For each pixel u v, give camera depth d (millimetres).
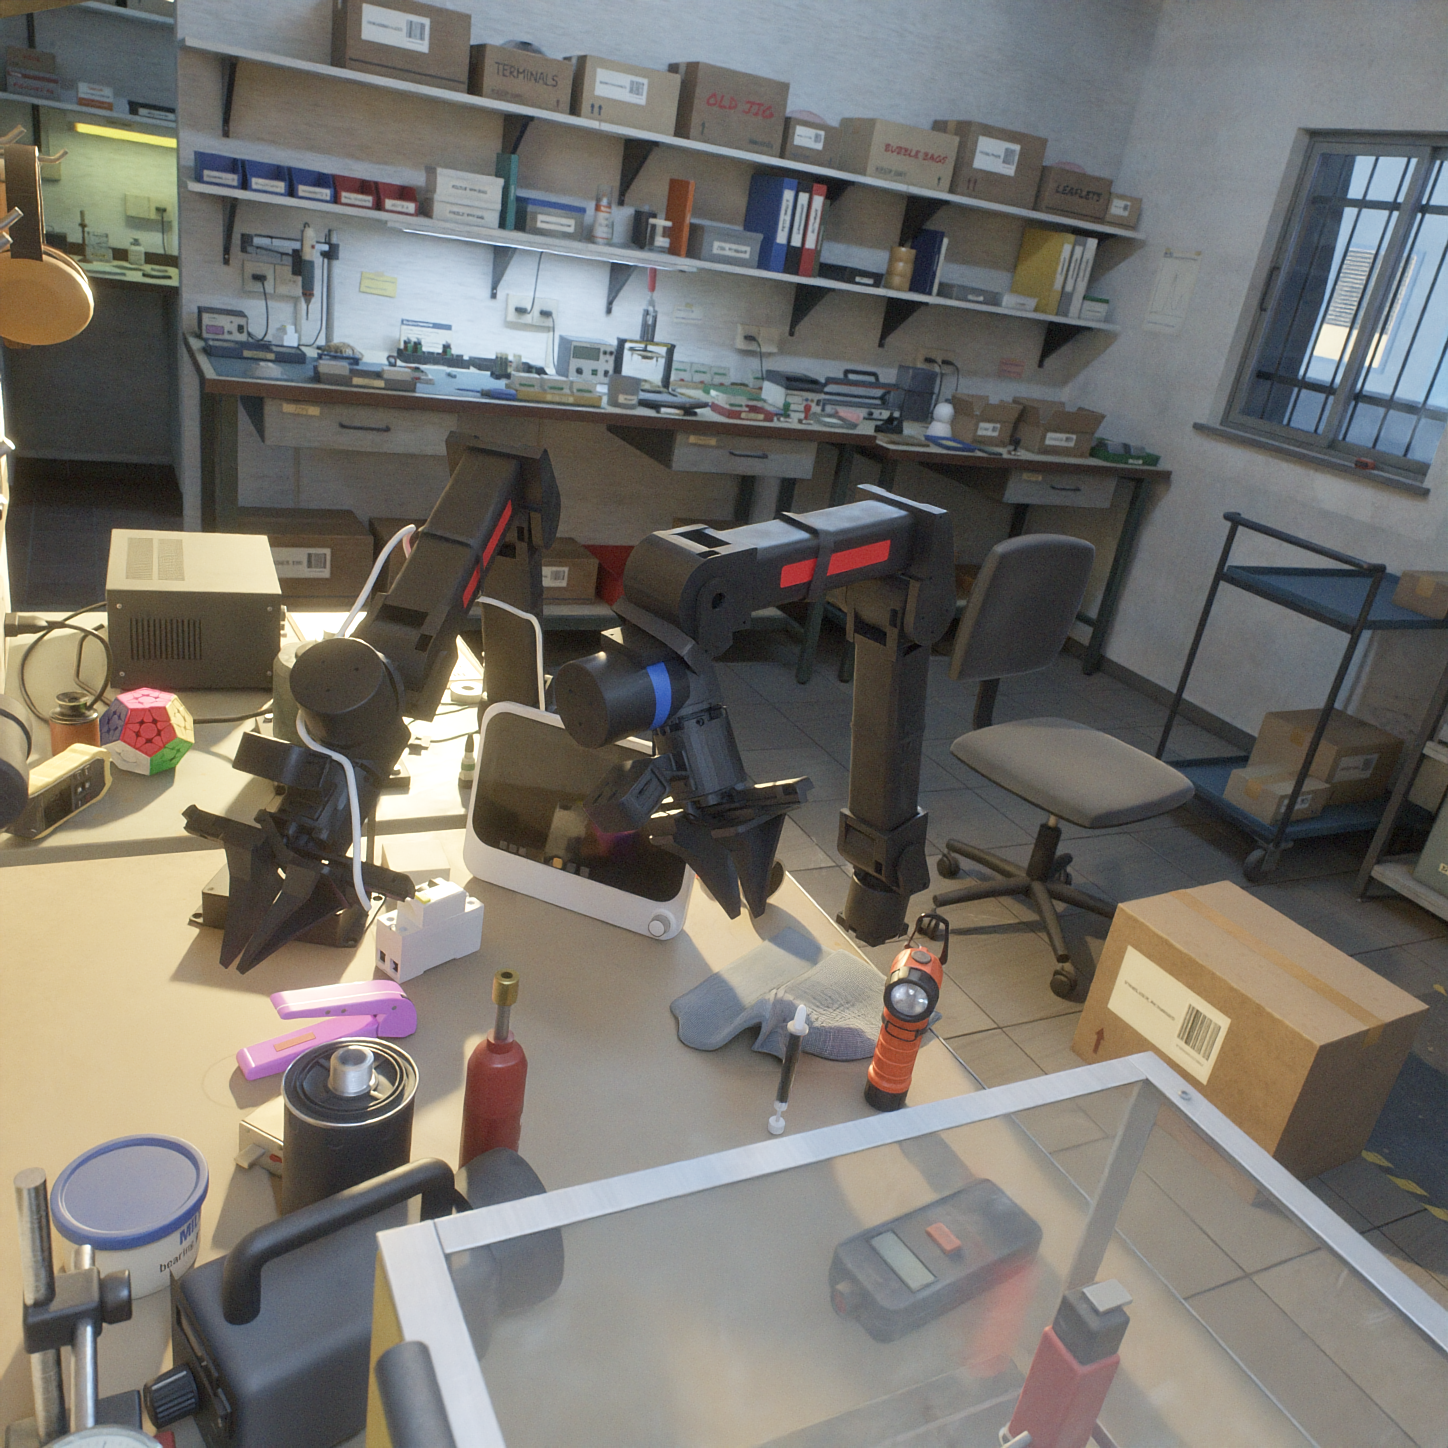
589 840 1128
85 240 4635
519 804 1144
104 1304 531
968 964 2754
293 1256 652
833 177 4031
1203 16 4385
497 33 3594
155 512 4873
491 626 1185
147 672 1517
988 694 2950
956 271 4632
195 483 3744
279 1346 602
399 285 3766
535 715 1124
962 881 3114
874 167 4025
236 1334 605
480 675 1755
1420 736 3205
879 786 1093
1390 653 3859
